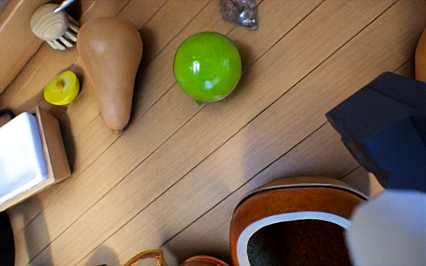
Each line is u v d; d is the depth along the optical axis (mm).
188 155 265
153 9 299
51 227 329
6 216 361
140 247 277
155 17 297
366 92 51
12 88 387
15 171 329
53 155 299
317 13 230
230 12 259
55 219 328
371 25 212
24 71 379
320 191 155
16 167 331
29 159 324
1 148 331
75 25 338
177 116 274
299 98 229
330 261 186
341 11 222
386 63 206
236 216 167
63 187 328
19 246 349
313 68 227
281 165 229
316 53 227
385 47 207
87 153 318
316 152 219
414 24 201
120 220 290
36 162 280
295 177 221
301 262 191
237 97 251
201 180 257
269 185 189
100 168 308
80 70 335
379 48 209
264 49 245
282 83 236
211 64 193
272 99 238
